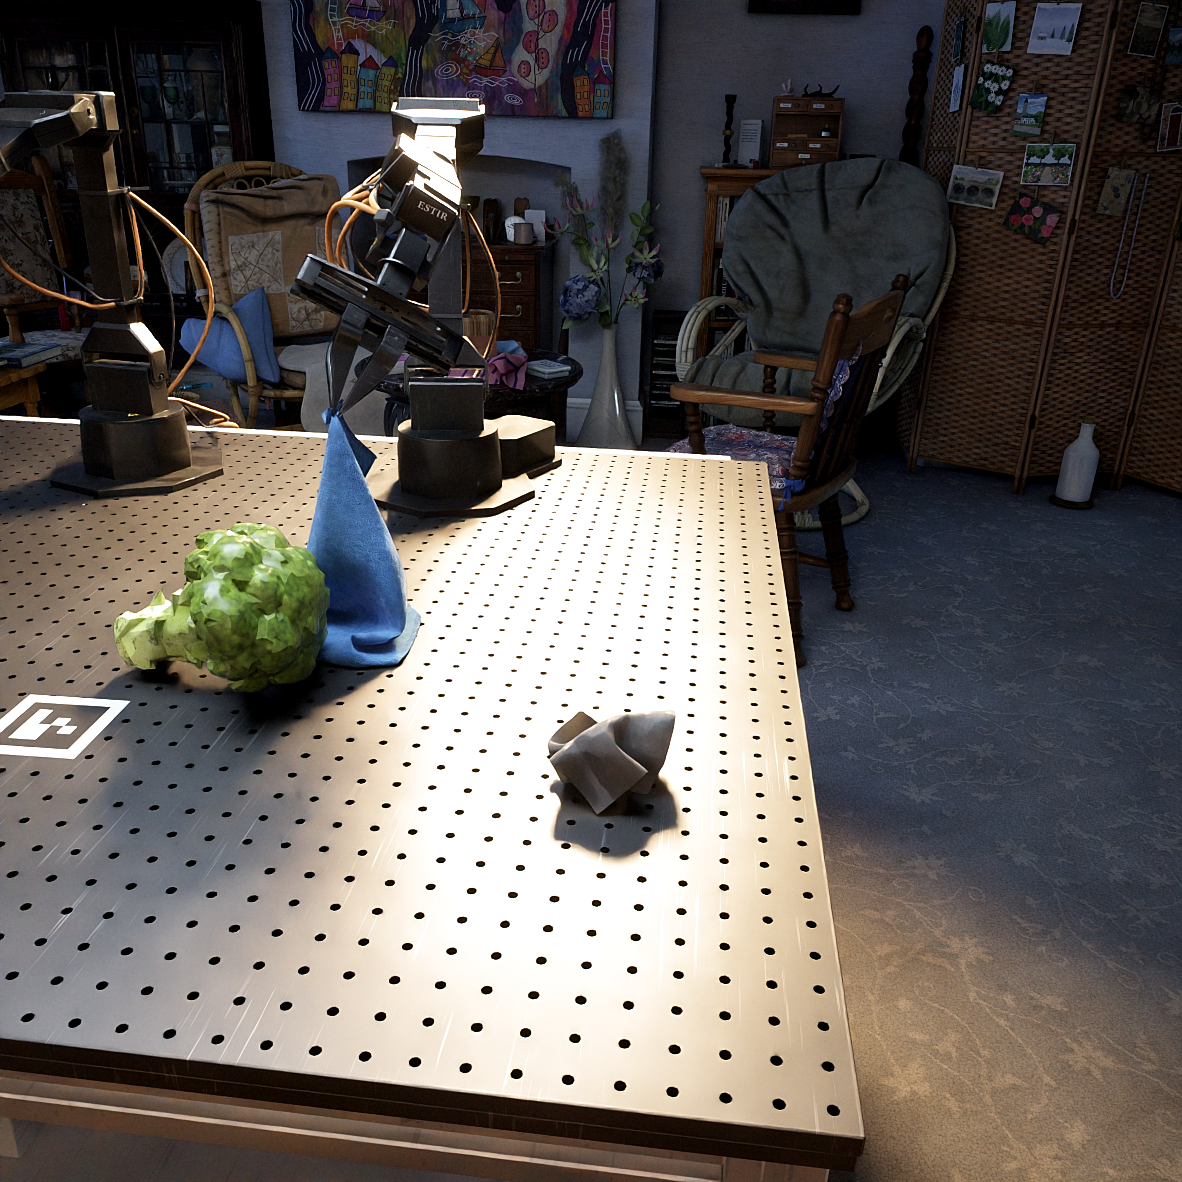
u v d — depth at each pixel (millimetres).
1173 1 3320
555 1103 482
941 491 3956
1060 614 2937
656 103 4191
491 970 558
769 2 3983
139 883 615
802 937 587
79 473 1300
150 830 661
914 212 3542
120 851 641
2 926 579
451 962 562
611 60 3842
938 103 3927
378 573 881
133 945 568
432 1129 515
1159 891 1848
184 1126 536
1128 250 3640
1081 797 2110
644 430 4673
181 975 549
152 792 699
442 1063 501
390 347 869
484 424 1287
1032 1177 1328
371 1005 533
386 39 3889
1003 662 2655
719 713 813
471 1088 488
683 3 4040
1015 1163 1346
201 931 579
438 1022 524
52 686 827
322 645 864
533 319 4250
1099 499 3913
